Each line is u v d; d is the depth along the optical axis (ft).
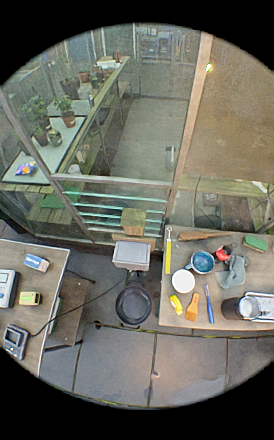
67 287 3.976
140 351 4.075
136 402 3.407
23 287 2.440
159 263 5.261
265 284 2.579
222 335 4.225
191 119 1.607
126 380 3.714
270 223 3.075
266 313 2.263
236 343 4.099
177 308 2.263
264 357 3.822
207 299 2.497
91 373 3.775
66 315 3.657
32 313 2.257
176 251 2.886
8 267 2.591
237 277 2.516
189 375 3.756
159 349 4.096
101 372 3.799
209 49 1.066
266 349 3.935
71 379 3.657
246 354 3.930
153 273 5.109
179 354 4.026
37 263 2.414
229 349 4.033
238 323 2.307
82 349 4.069
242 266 2.497
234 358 3.905
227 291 2.548
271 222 3.047
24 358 1.922
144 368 3.867
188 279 2.426
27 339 2.037
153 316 4.514
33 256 2.467
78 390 3.509
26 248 2.767
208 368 3.822
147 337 4.248
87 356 3.986
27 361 1.906
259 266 2.733
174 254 2.860
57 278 2.528
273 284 2.572
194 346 4.114
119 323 4.426
